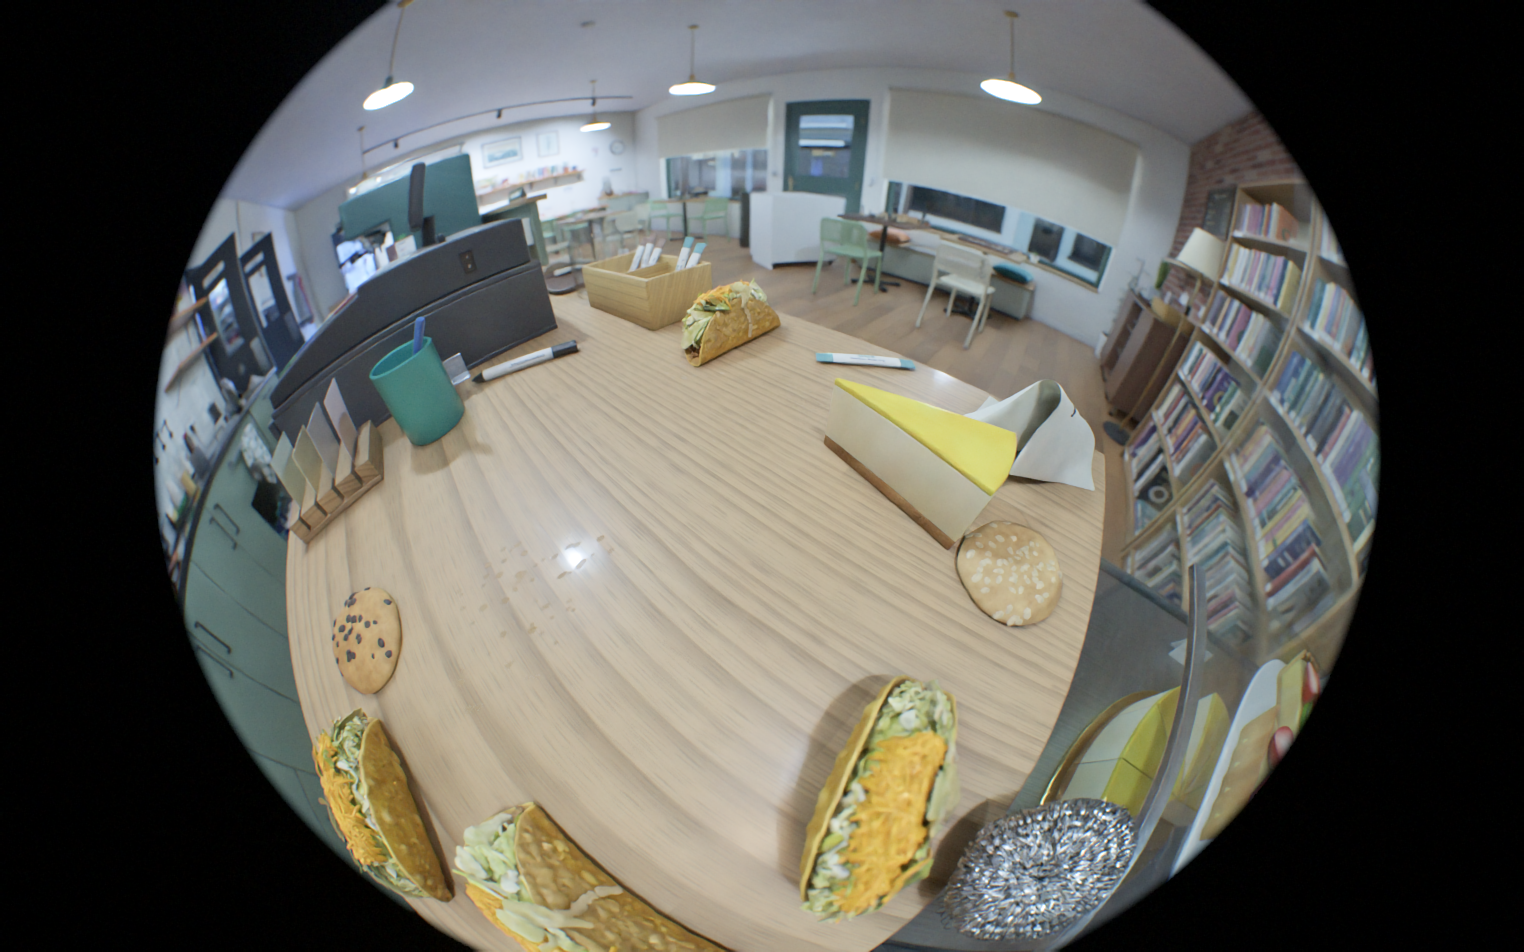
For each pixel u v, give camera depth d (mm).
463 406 295
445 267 272
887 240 3488
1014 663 145
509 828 59
